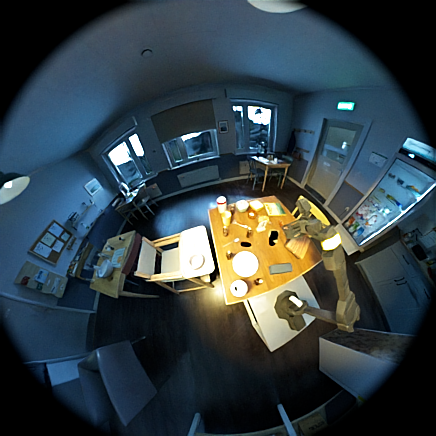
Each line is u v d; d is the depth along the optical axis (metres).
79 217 0.850
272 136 1.807
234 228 0.710
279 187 2.194
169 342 0.577
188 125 1.424
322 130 0.693
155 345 0.521
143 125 1.156
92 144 0.825
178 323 0.763
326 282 0.617
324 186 1.299
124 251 0.744
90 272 0.931
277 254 0.509
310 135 1.028
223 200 0.728
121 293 0.509
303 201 0.216
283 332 0.263
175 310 0.883
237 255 0.520
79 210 0.909
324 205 1.389
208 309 0.869
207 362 0.402
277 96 0.778
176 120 1.279
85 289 0.665
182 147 1.928
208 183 2.739
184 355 0.465
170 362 0.377
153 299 0.984
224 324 0.721
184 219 1.969
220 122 1.471
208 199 2.289
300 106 0.743
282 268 0.417
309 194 1.818
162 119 1.180
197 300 0.959
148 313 0.835
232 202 2.055
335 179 0.938
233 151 2.052
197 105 1.096
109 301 0.871
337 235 0.120
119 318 0.698
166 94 0.770
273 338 0.259
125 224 2.421
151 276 0.569
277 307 0.382
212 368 0.343
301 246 0.470
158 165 2.022
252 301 0.461
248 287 0.430
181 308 0.900
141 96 0.557
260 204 0.786
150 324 0.726
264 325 0.335
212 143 1.979
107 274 0.502
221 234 0.696
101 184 1.534
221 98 1.020
